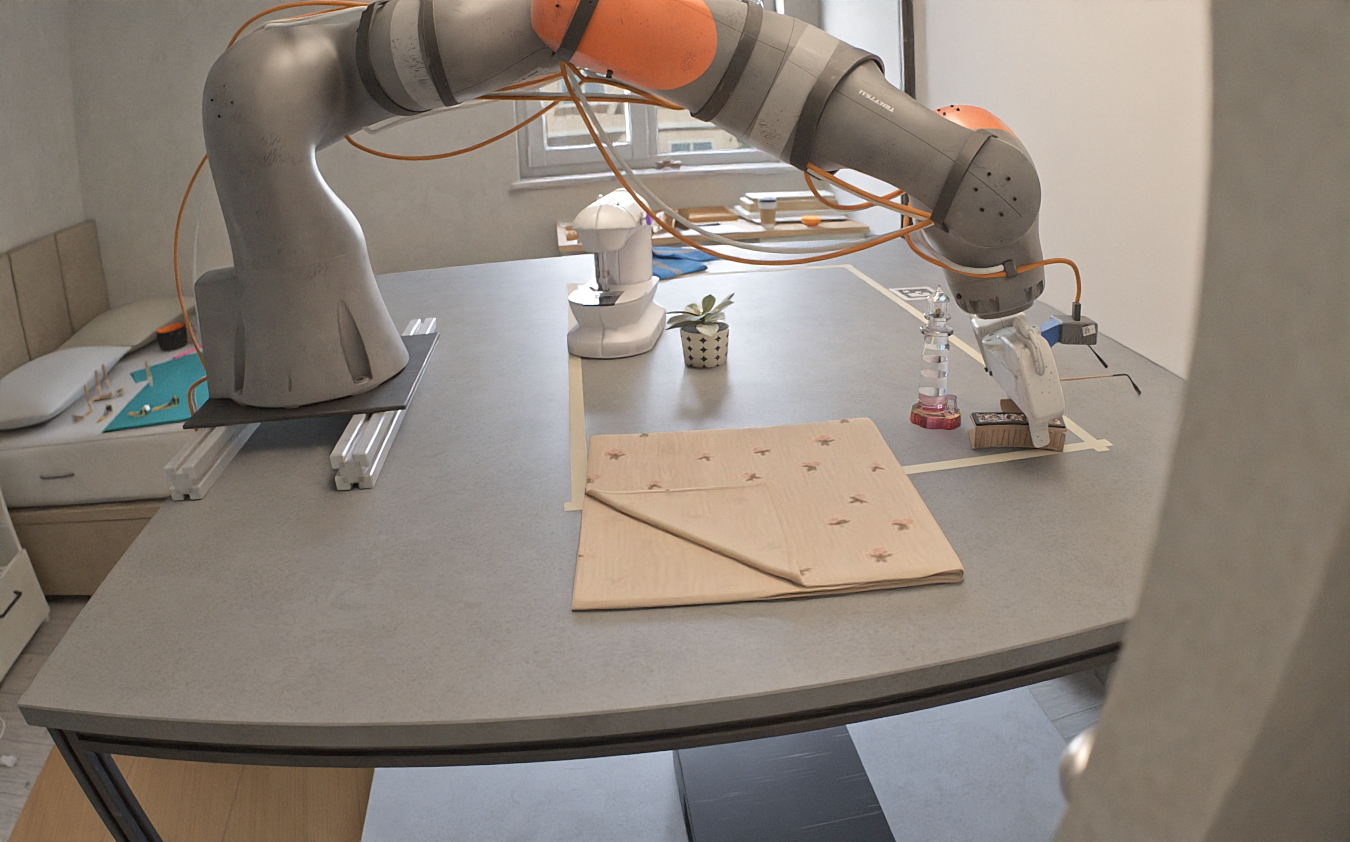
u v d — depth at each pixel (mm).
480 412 983
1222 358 111
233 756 496
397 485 807
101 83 2749
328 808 1428
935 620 565
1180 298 969
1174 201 952
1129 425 854
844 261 1675
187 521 737
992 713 1336
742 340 1199
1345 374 85
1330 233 84
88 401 2052
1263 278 99
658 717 505
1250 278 102
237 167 804
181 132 2907
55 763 1412
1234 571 110
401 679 527
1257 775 107
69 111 2728
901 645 542
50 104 2562
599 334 1141
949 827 1105
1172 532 126
